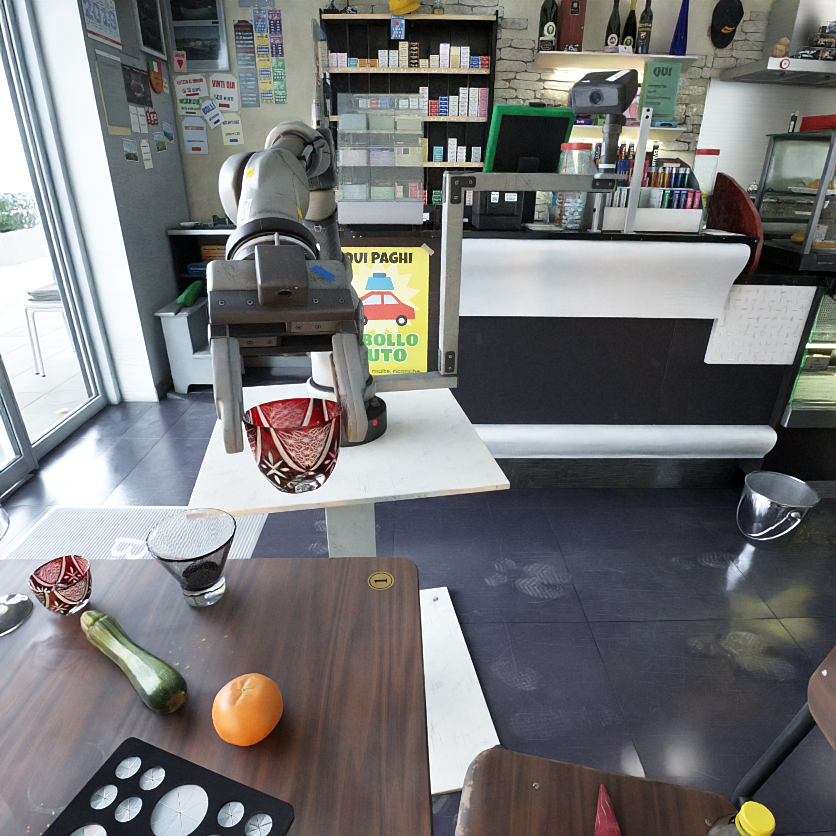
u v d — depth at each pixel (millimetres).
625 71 836
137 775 333
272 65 3127
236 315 342
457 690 1366
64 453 2504
